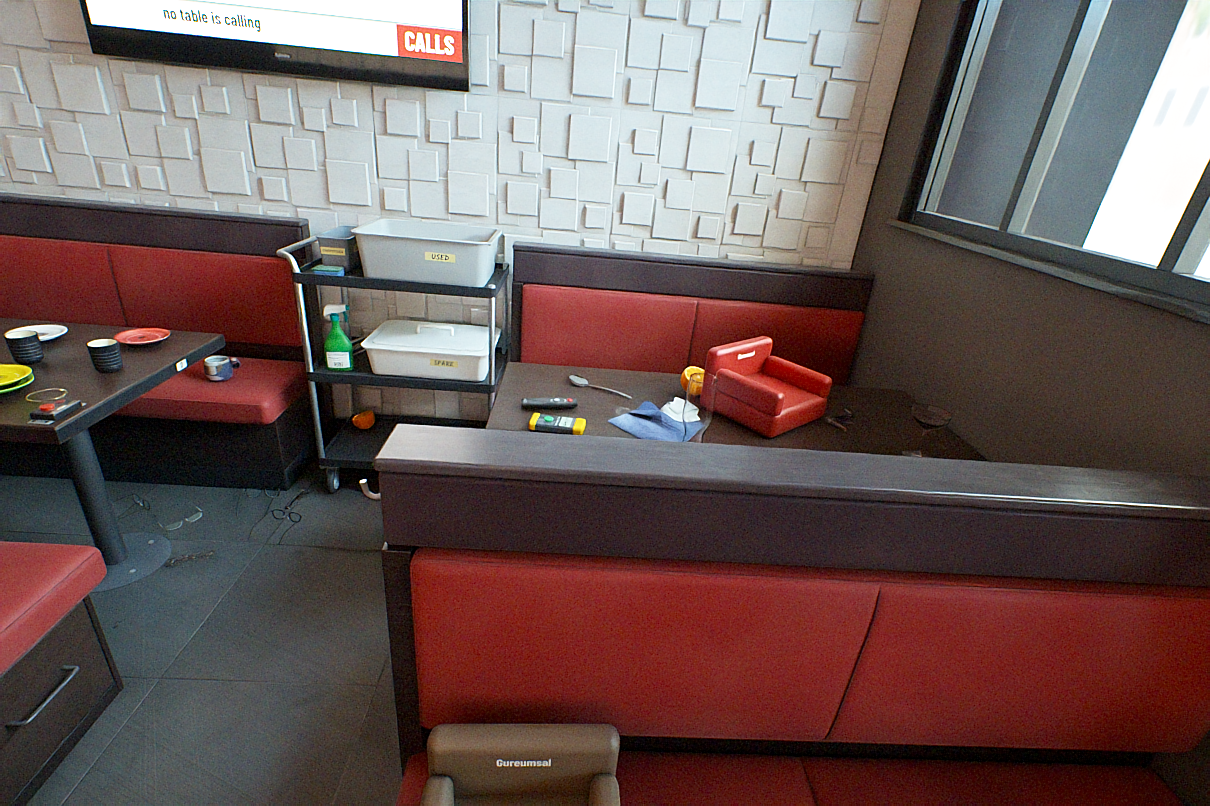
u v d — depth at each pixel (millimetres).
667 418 1741
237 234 2426
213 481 2502
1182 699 1049
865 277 2481
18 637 1289
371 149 2439
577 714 1015
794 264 2700
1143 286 1355
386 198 2513
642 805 1031
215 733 1549
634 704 1009
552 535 896
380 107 2376
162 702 1614
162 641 1791
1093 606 954
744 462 915
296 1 2125
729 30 2297
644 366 2586
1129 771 1181
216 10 2129
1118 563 955
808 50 2342
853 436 1807
